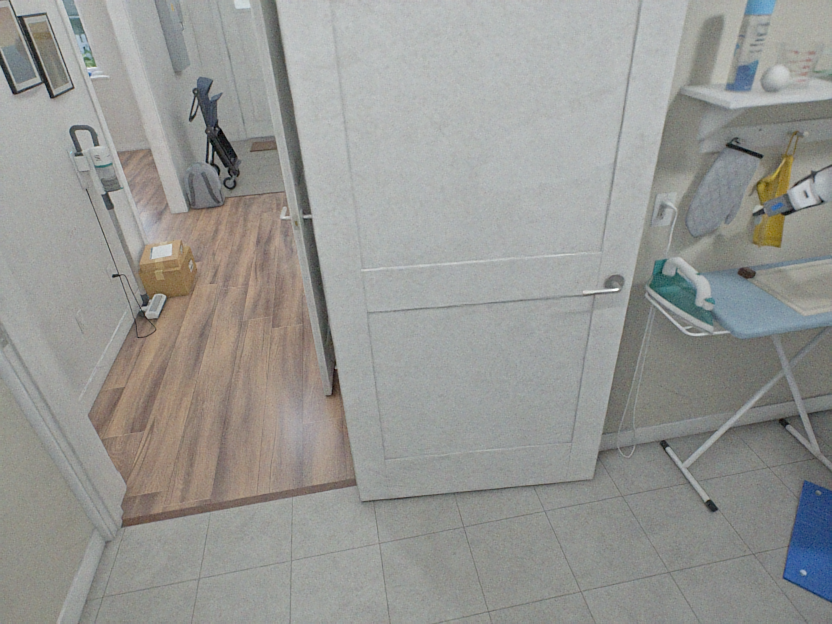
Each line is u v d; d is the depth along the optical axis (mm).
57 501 1805
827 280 1778
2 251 2205
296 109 1322
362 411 1887
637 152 1452
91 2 6052
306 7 1205
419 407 1908
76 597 1815
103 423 2623
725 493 2122
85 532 1950
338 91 1306
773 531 1974
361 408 1879
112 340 3067
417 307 1667
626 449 2336
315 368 2915
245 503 2181
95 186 3020
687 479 2187
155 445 2482
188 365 2989
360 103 1332
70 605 1775
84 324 2784
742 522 2011
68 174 2850
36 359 1731
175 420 2618
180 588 1891
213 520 2123
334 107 1326
